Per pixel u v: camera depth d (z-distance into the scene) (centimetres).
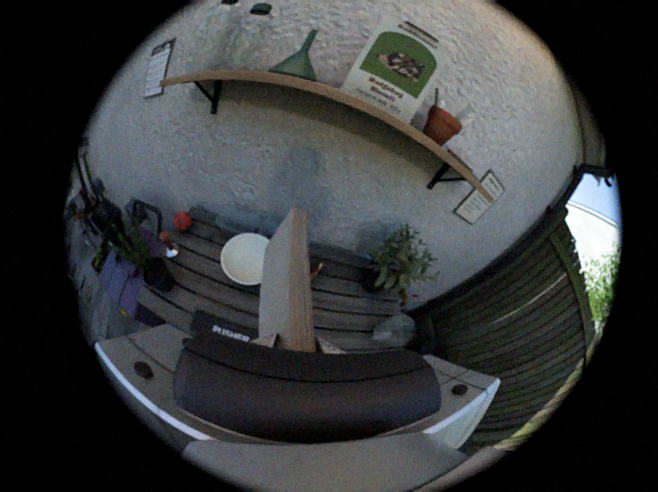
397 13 9.9
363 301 54.2
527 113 18.3
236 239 41.5
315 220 58.8
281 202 52.7
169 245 30.9
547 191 36.7
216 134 32.9
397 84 19.4
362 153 40.5
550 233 46.6
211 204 52.1
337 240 66.7
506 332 60.9
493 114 24.9
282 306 12.9
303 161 42.3
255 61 19.8
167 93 15.8
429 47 12.2
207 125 30.0
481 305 92.4
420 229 61.3
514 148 30.0
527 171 34.2
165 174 38.2
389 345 45.7
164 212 53.3
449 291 115.1
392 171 44.1
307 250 16.9
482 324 84.1
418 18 9.8
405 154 39.8
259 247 46.8
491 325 75.9
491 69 14.2
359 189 49.1
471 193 46.2
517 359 40.1
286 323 11.4
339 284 55.2
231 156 39.0
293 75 17.4
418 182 46.1
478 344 78.3
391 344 46.2
